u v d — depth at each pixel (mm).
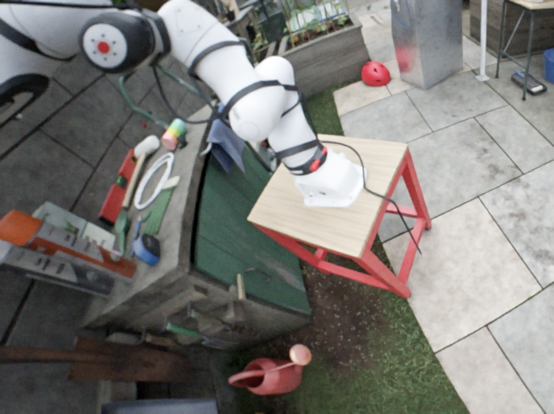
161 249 344
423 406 792
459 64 2038
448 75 2017
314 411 730
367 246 636
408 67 1833
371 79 1882
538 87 1892
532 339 976
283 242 766
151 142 513
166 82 761
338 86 1976
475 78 2008
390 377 865
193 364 497
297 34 1759
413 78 1893
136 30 141
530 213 1317
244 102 345
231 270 560
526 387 863
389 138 1603
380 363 894
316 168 581
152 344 365
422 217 1134
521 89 1933
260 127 381
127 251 317
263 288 693
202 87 1168
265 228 651
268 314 713
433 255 1181
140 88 557
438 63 1844
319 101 1866
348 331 956
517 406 816
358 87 1954
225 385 592
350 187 673
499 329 1000
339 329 957
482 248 1207
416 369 894
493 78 2013
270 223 624
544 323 1014
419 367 900
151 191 439
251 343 792
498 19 1985
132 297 264
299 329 931
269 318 735
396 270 1131
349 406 771
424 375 870
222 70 307
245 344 769
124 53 137
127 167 446
